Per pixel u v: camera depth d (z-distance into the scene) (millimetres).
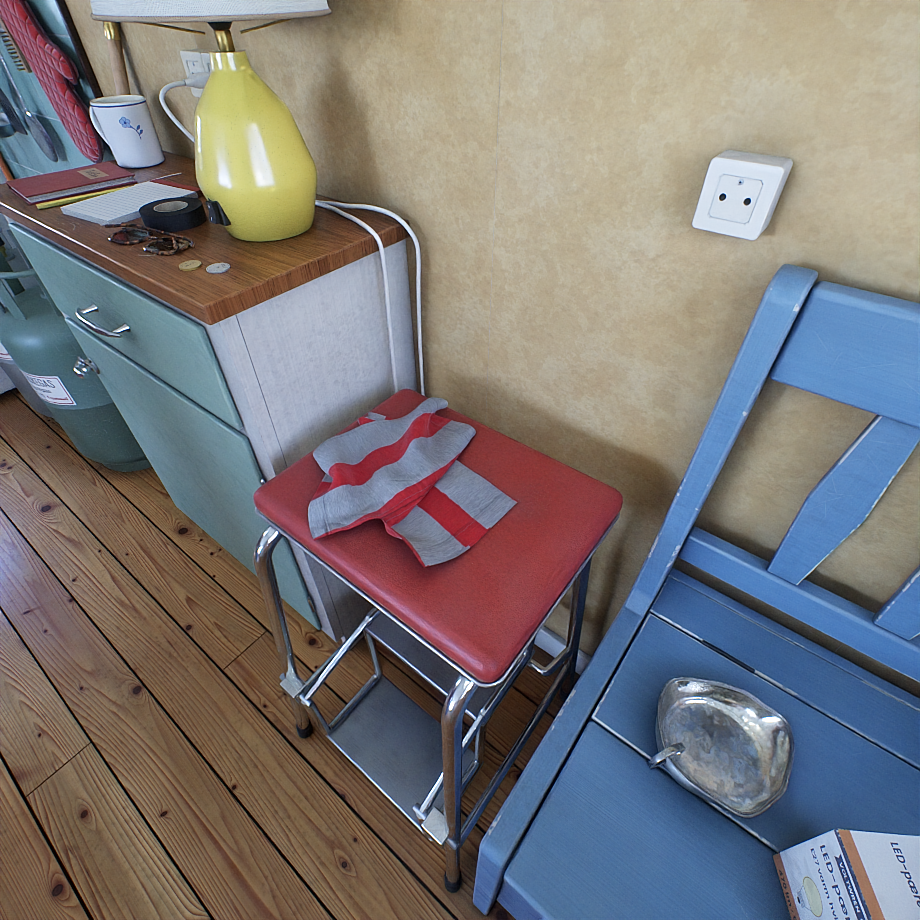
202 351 566
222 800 872
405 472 569
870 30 329
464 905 772
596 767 510
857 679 571
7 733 952
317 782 891
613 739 528
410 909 769
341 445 605
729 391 454
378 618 836
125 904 775
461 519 534
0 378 1675
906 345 369
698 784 496
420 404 657
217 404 633
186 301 504
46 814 859
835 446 485
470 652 434
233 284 522
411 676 1025
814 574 576
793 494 538
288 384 626
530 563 497
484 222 590
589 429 665
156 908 772
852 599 563
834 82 352
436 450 600
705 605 639
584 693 562
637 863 454
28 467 1470
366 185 672
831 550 503
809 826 473
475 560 500
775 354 416
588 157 479
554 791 495
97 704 989
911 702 553
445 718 461
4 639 1088
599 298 553
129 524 1315
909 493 467
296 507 551
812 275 392
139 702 991
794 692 562
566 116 472
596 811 483
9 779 897
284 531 566
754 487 562
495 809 861
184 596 1161
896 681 586
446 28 495
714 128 408
